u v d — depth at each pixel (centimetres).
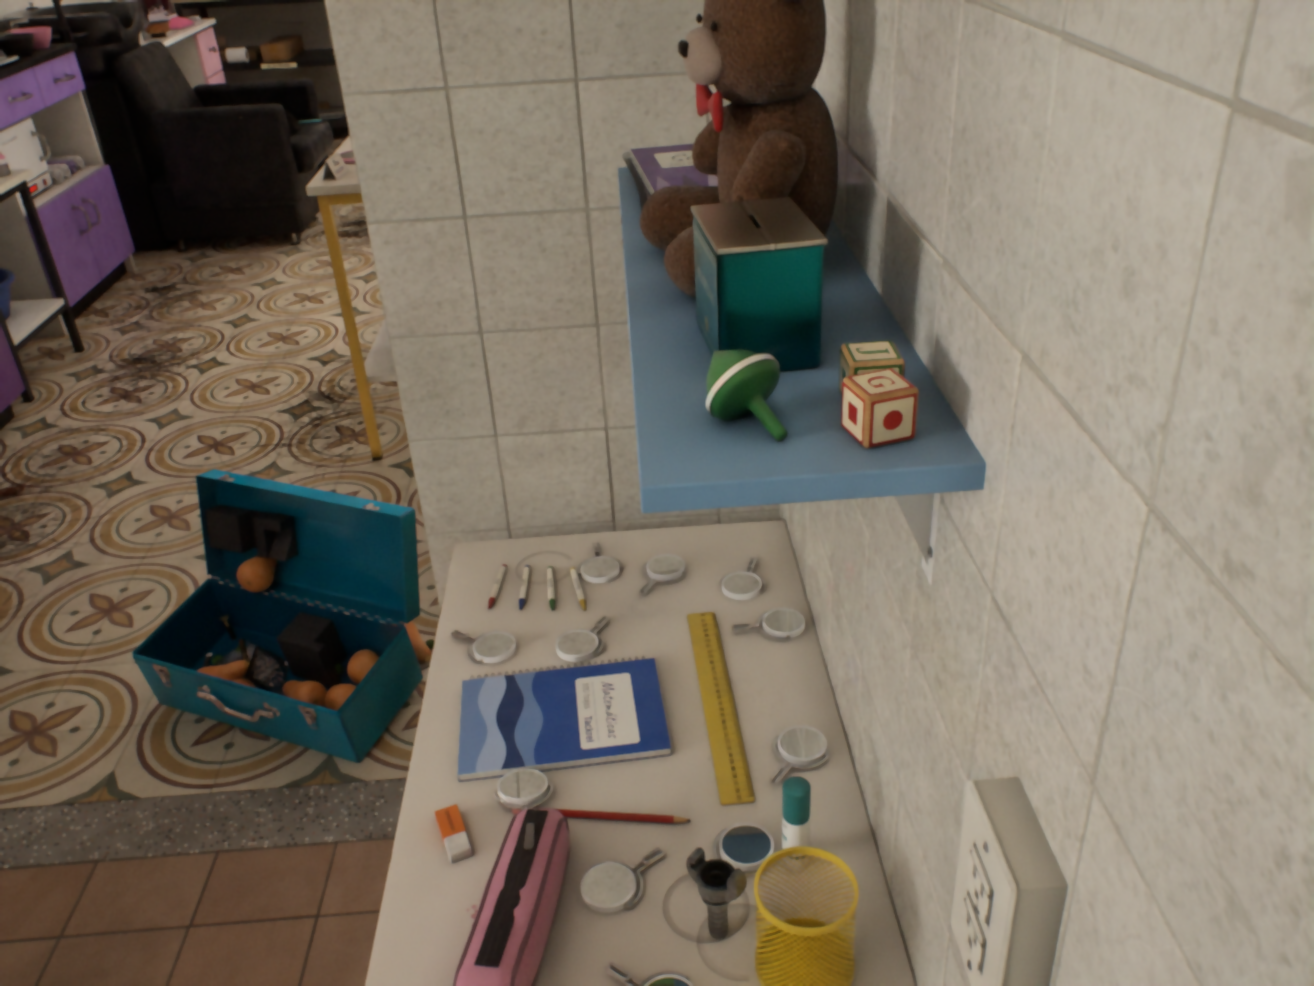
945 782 76.8
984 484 63.5
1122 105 43.2
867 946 93.9
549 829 99.7
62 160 425.0
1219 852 39.7
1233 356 36.5
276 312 411.4
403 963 94.8
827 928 84.1
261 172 455.0
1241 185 35.4
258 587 220.2
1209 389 38.2
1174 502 41.3
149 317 413.4
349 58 125.4
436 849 105.4
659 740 115.2
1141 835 46.1
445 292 139.8
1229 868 39.1
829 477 62.8
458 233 136.1
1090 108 46.1
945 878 78.8
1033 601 56.9
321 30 666.1
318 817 193.3
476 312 141.4
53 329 399.7
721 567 143.5
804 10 79.5
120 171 465.6
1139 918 46.9
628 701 120.7
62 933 175.4
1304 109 32.0
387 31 124.2
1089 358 47.9
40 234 364.9
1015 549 59.1
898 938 94.4
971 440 65.3
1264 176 34.1
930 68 68.7
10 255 385.5
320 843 188.4
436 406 147.7
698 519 158.8
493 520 157.2
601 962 93.8
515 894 93.7
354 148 130.4
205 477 219.9
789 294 72.0
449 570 146.2
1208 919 40.9
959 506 68.8
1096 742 50.0
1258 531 35.8
